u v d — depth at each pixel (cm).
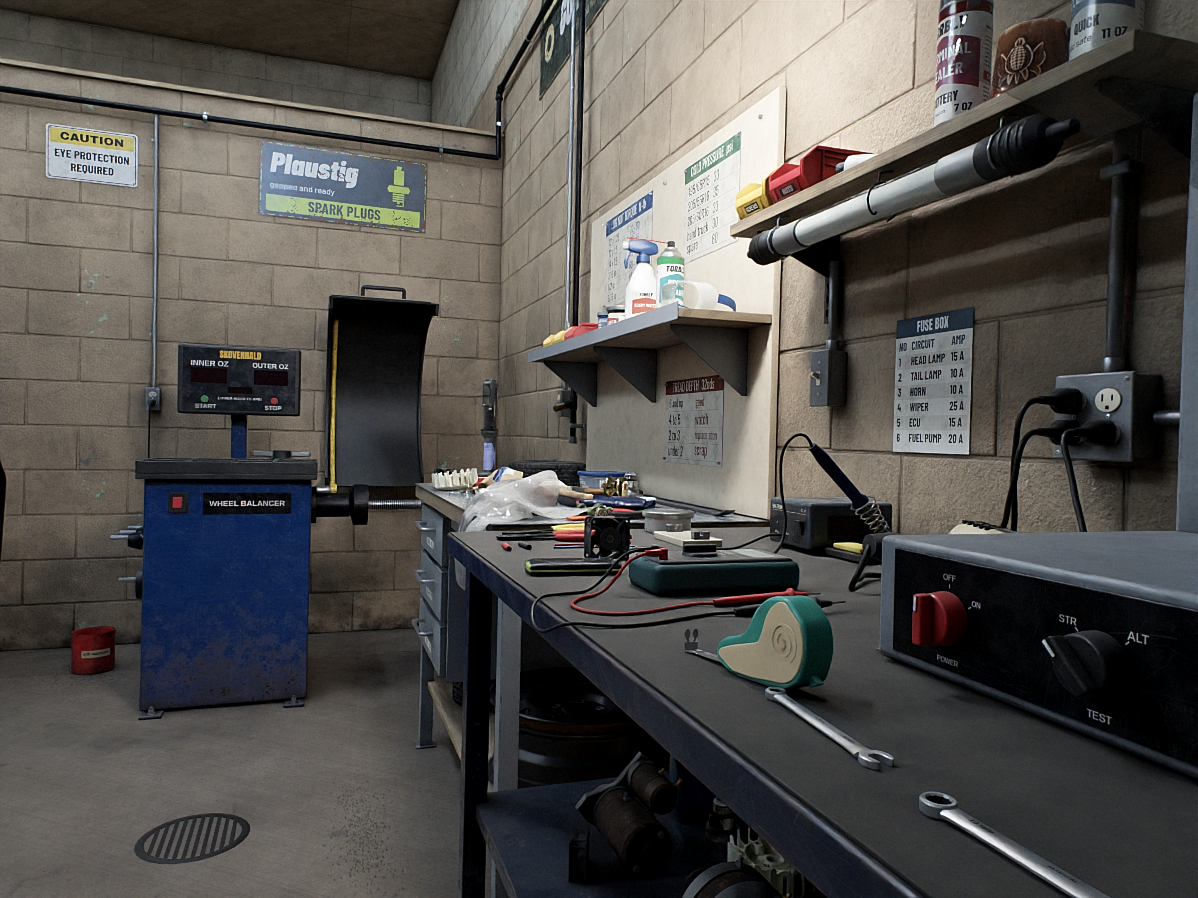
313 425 418.0
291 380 347.3
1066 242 111.7
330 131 417.8
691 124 223.1
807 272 169.3
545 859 124.1
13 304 376.7
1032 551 59.6
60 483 383.7
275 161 409.6
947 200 133.0
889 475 144.3
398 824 220.0
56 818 220.9
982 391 124.8
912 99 140.9
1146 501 100.5
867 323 150.8
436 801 233.9
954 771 45.0
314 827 217.6
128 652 379.9
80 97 379.1
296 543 314.3
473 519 178.1
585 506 184.0
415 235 431.9
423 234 433.2
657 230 238.0
